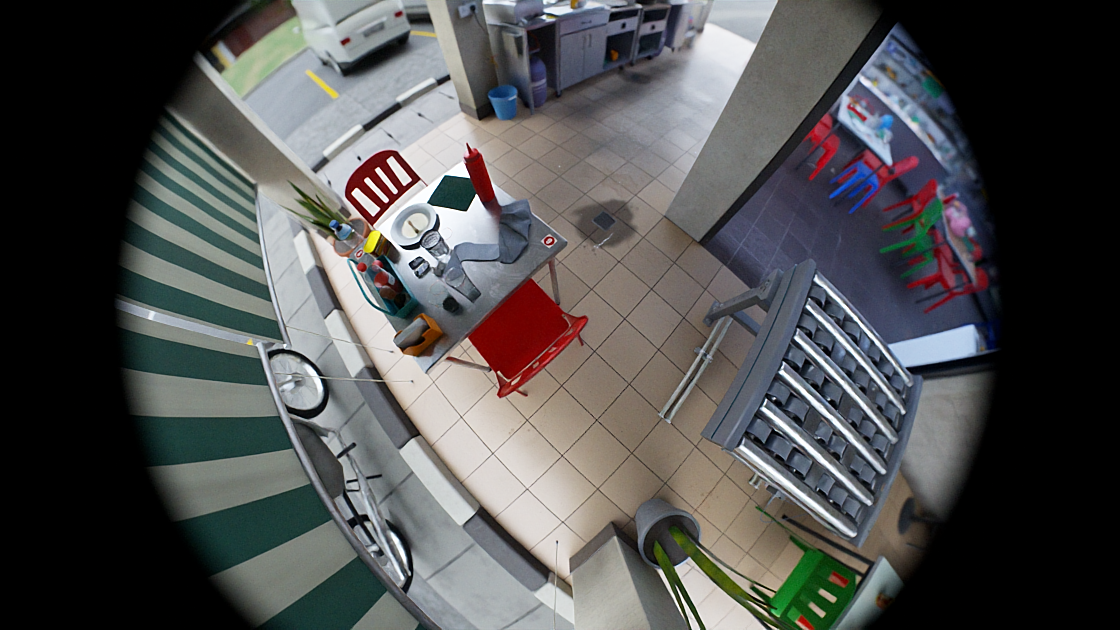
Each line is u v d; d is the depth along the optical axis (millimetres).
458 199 946
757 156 955
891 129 1637
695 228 1633
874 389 640
